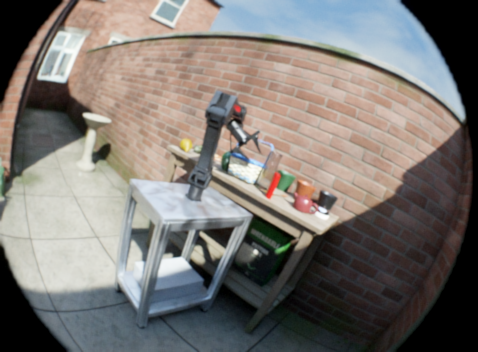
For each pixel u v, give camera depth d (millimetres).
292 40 1501
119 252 998
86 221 1540
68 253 1107
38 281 695
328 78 1387
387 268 1100
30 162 1771
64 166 2188
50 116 3949
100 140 3137
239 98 1774
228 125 1125
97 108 3355
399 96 1098
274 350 1012
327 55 1381
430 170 972
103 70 3452
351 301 1206
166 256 1628
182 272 1143
